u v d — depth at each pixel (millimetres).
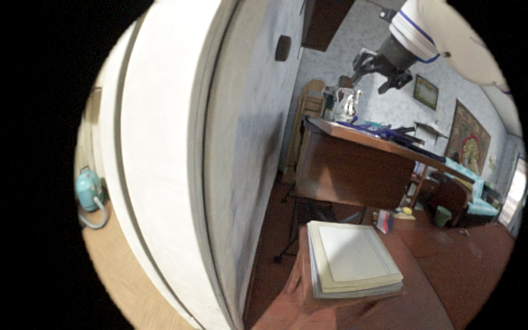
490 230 1533
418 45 153
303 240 476
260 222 879
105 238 408
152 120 88
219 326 253
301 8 405
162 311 328
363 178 547
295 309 578
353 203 582
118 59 62
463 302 457
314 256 399
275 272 766
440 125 1826
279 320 509
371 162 526
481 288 486
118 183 121
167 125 91
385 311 574
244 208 365
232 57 105
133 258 462
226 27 87
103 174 638
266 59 247
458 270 786
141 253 167
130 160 109
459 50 58
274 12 175
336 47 1485
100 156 581
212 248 166
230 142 165
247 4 80
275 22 205
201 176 131
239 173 271
